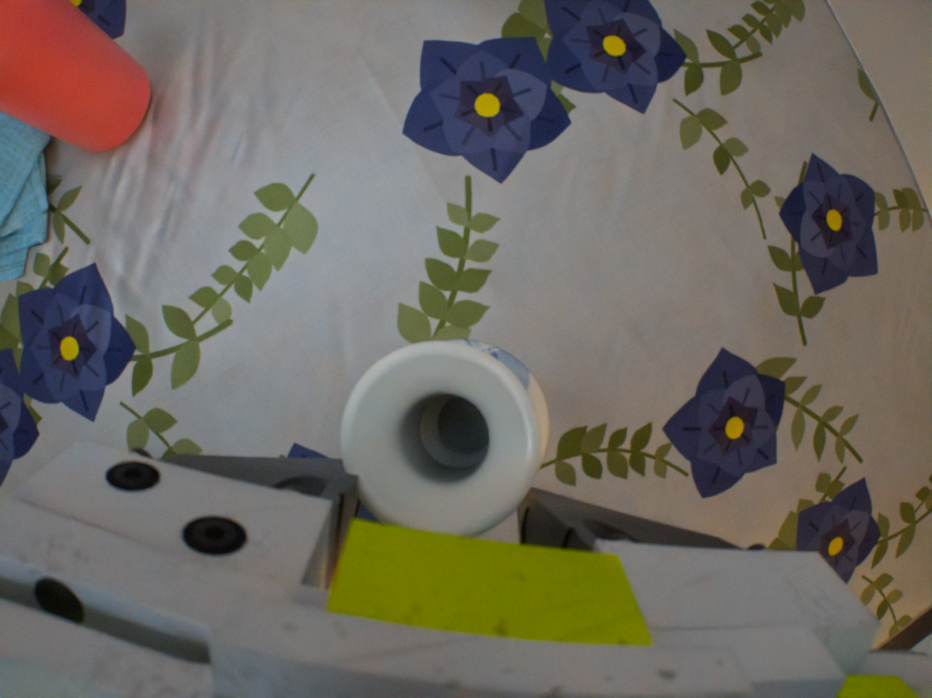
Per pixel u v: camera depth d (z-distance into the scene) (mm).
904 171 389
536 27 357
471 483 123
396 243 358
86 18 243
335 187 353
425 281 361
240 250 350
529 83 359
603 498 378
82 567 51
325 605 57
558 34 359
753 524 390
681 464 382
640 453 378
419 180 357
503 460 119
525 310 367
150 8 333
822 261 384
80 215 338
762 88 373
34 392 341
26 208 322
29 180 319
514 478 115
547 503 121
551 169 363
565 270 368
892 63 353
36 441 343
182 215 345
